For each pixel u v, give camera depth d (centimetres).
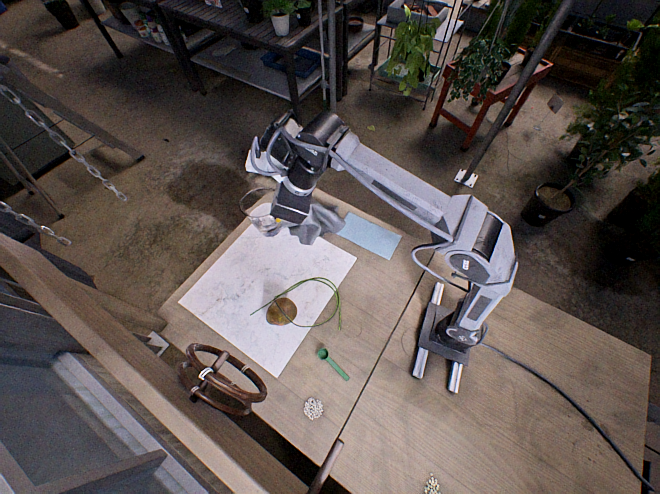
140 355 32.5
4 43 315.2
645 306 156.6
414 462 60.2
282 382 68.3
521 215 188.0
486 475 59.0
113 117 246.0
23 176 201.5
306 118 241.9
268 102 253.9
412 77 159.9
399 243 87.4
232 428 30.8
